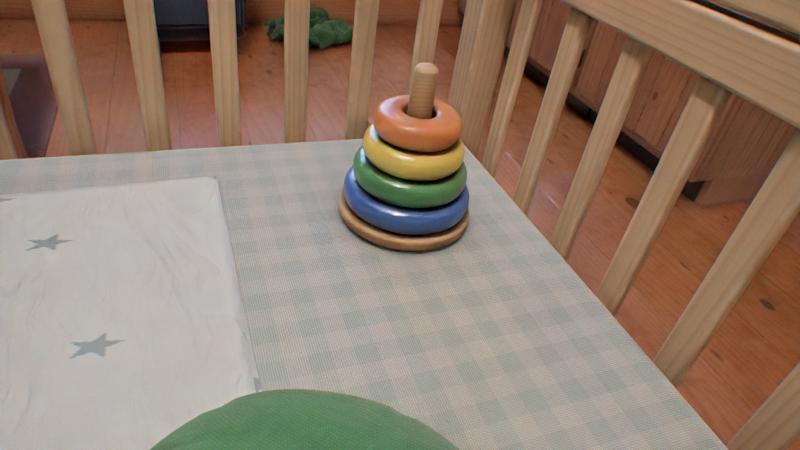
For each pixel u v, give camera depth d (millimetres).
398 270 418
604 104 436
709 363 943
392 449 200
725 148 1263
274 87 1633
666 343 402
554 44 1690
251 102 1534
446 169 415
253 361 333
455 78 637
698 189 1369
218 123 560
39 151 1203
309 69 1778
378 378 336
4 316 336
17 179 451
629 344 386
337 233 446
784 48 295
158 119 535
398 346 358
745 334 1013
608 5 412
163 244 406
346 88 1692
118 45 1747
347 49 1972
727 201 1406
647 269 1137
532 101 1794
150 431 288
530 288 420
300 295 384
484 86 623
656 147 1363
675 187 381
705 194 1353
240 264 402
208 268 391
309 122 1480
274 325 359
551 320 395
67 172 467
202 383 314
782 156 308
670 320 1019
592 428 325
